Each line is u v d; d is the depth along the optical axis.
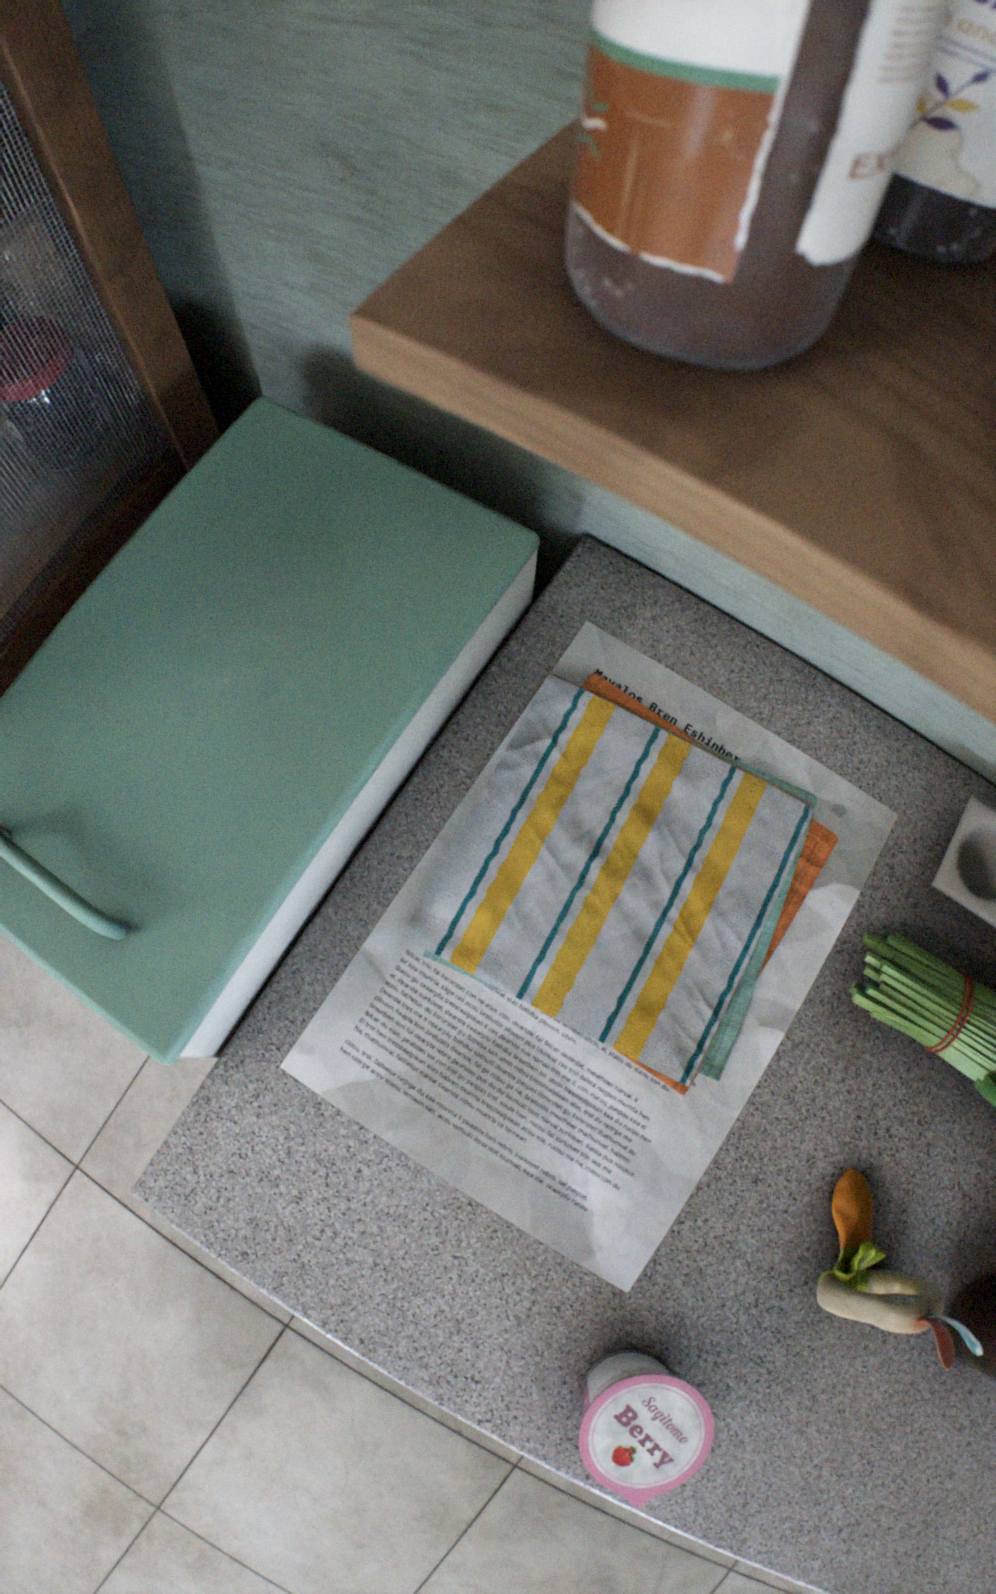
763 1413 0.433
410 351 0.174
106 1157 1.212
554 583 0.570
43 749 0.458
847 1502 0.415
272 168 0.415
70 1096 1.236
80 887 0.437
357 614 0.479
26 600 0.568
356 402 0.596
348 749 0.458
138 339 0.493
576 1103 0.483
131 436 0.559
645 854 0.517
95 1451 1.084
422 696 0.469
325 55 0.324
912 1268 0.455
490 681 0.551
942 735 0.534
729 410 0.167
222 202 0.461
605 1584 1.039
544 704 0.543
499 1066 0.489
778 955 0.506
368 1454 1.099
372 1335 0.447
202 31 0.335
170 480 0.616
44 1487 1.060
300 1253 0.459
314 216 0.437
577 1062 0.490
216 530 0.494
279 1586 1.032
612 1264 0.459
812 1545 0.408
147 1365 1.128
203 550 0.491
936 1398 0.432
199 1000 0.423
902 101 0.106
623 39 0.109
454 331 0.172
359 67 0.324
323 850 0.470
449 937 0.504
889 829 0.527
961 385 0.172
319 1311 0.450
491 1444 1.106
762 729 0.544
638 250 0.145
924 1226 0.462
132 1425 1.100
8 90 0.306
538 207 0.184
